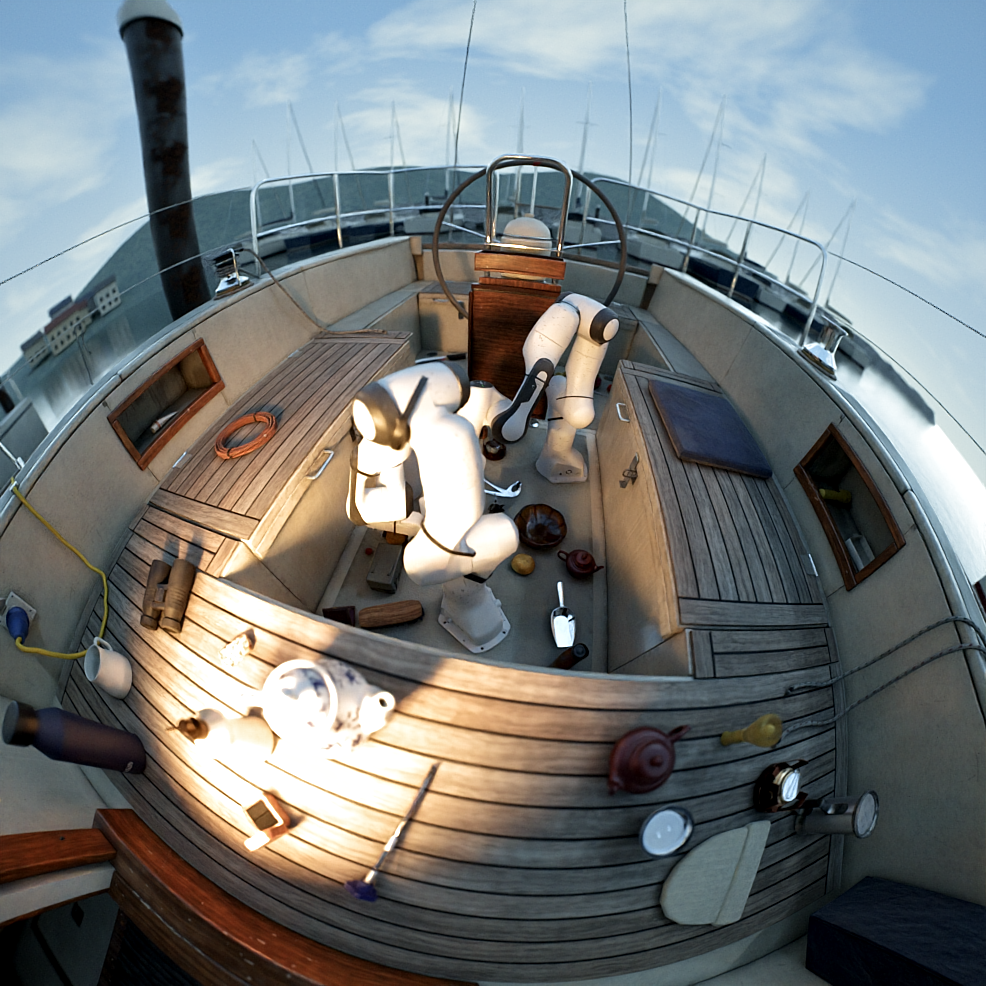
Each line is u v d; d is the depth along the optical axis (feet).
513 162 2.831
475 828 0.929
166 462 2.198
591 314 2.525
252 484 2.154
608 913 0.537
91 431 1.266
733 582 1.792
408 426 1.549
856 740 0.770
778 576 1.811
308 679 0.967
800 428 2.300
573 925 0.508
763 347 2.891
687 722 1.233
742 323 3.279
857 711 0.906
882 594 1.085
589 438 4.933
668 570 1.906
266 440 2.479
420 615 2.838
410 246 5.981
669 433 2.777
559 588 3.077
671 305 5.203
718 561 1.905
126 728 0.751
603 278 5.983
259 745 0.947
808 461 2.149
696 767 1.061
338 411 2.808
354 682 1.155
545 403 4.429
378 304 5.229
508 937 0.474
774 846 0.544
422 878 0.720
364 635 1.540
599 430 4.781
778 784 0.770
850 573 1.456
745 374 3.271
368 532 3.558
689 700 1.312
